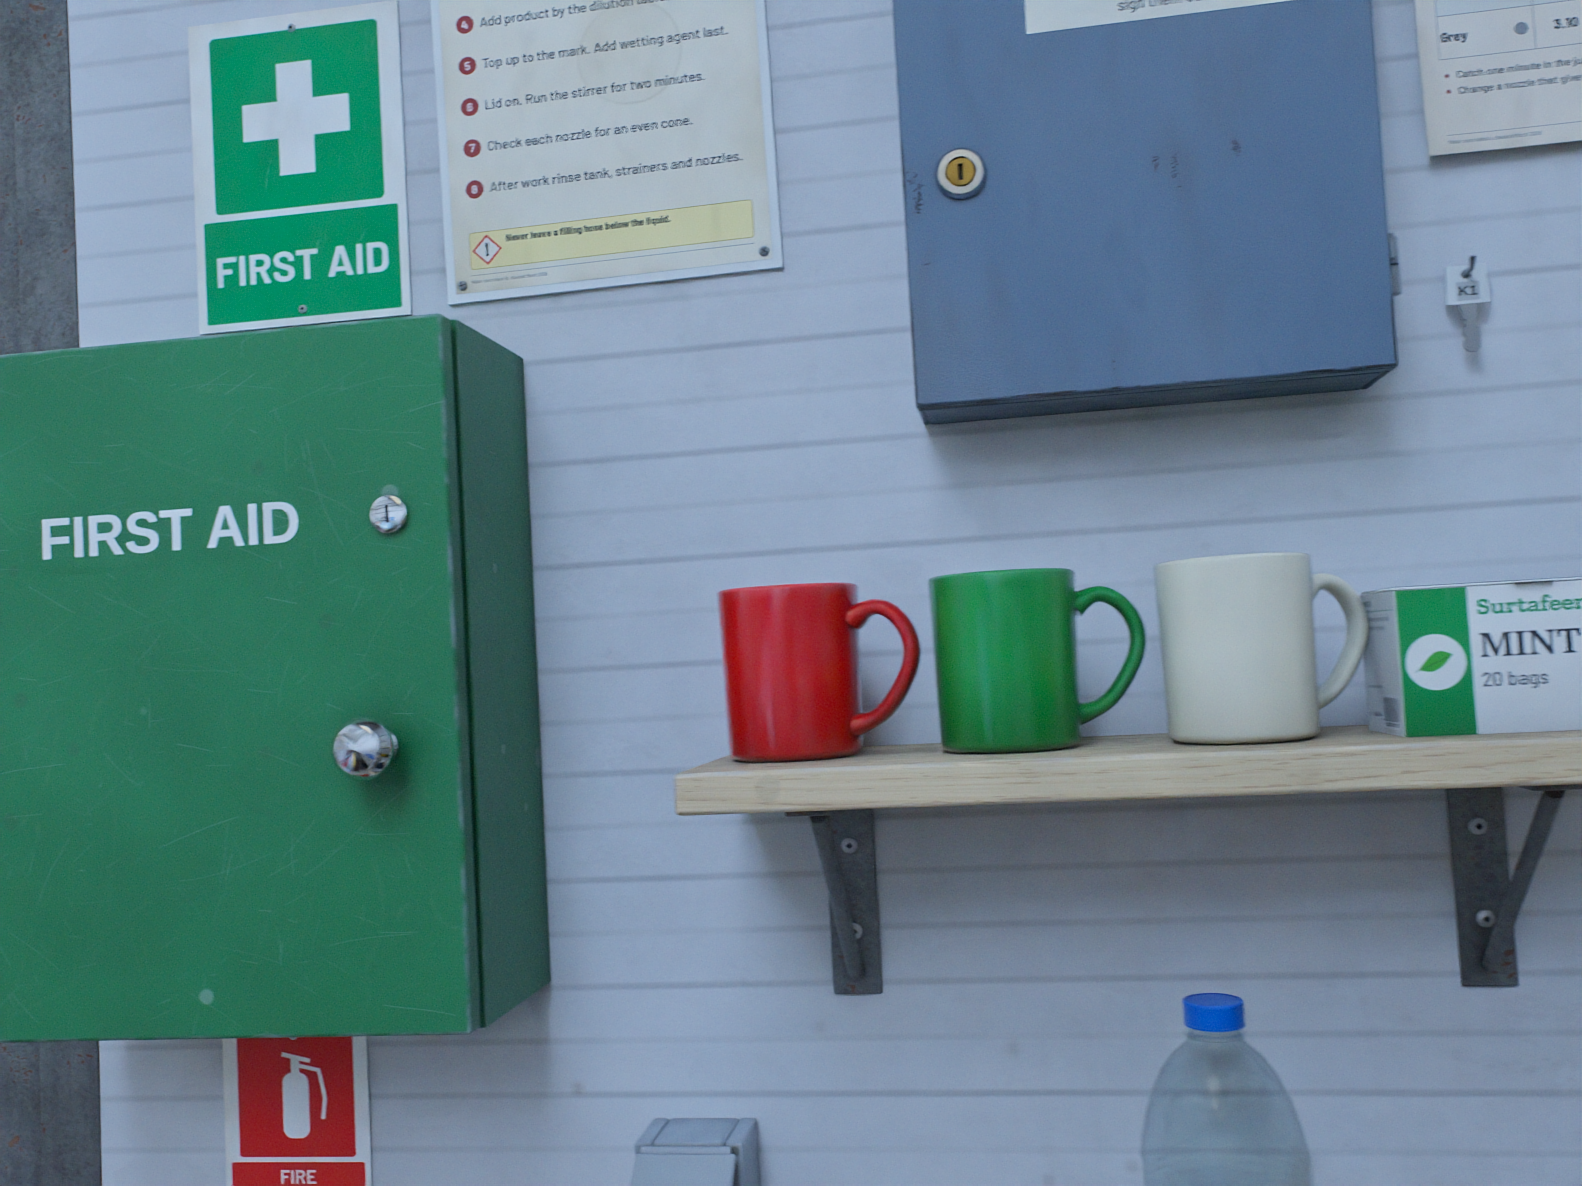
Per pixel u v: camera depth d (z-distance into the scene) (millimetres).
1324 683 762
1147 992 840
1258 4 784
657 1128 862
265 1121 924
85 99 979
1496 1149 805
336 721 790
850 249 887
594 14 917
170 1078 939
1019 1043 850
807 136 895
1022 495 864
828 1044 869
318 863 789
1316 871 827
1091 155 796
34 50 985
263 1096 925
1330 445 836
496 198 923
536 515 914
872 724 775
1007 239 802
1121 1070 840
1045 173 800
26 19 986
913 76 814
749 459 892
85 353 825
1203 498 846
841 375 885
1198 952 836
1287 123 779
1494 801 809
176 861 803
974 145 807
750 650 769
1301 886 828
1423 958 816
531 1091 898
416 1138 909
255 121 955
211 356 812
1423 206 833
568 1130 893
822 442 885
